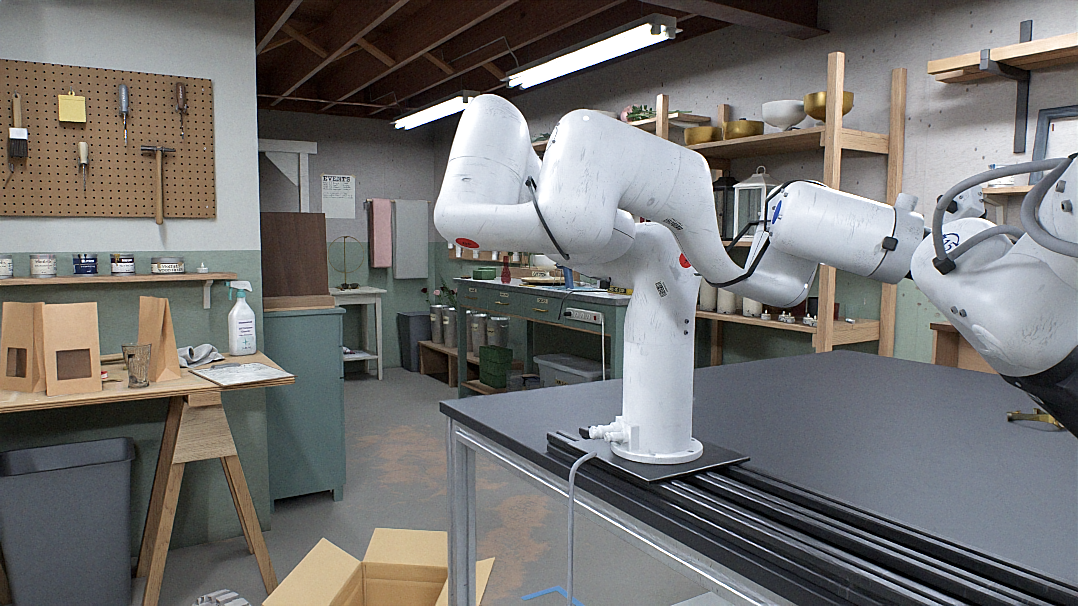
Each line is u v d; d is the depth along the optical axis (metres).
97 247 2.360
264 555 2.207
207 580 2.340
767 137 2.558
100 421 2.409
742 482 0.894
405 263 6.151
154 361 2.062
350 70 4.965
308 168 5.644
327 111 5.726
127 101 2.322
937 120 2.440
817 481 0.939
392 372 5.969
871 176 2.668
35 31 2.212
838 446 1.096
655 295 0.892
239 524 2.686
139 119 2.372
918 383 1.572
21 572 1.961
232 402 2.635
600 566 2.468
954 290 0.524
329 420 3.011
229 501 2.660
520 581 2.358
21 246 2.246
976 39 2.311
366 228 5.940
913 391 1.490
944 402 1.389
